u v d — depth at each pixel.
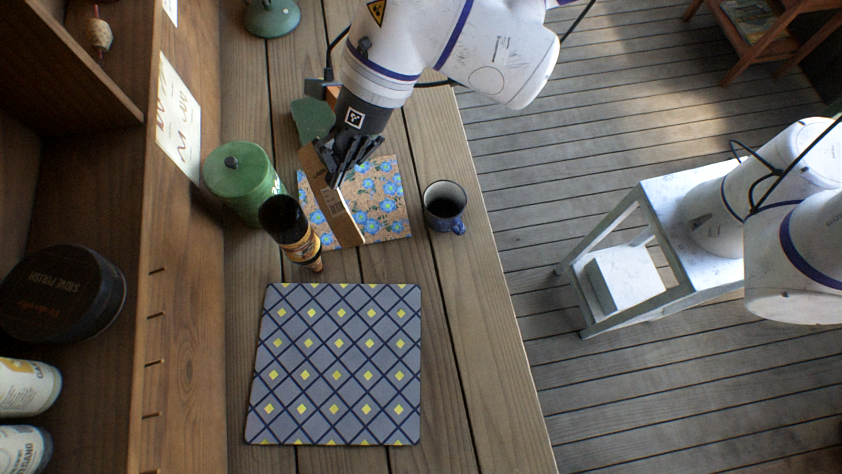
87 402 0.354
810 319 0.739
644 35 2.182
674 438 1.475
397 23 0.457
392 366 0.803
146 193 0.431
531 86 0.493
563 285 1.688
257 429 0.760
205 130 0.902
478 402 0.783
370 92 0.516
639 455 1.454
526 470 0.742
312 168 0.691
